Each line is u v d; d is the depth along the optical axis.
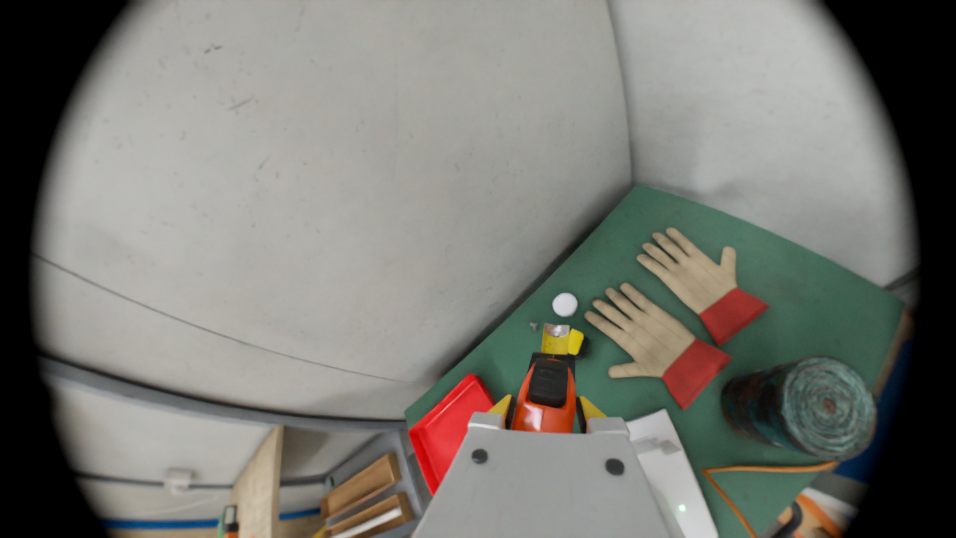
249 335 0.293
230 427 0.336
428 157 0.296
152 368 0.203
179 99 0.107
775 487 0.109
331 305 0.352
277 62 0.143
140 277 0.153
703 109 0.274
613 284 0.380
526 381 0.125
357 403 0.553
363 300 0.381
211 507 0.513
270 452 0.351
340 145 0.231
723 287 0.251
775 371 0.121
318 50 0.156
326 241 0.291
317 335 0.369
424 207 0.340
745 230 0.258
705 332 0.249
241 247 0.226
